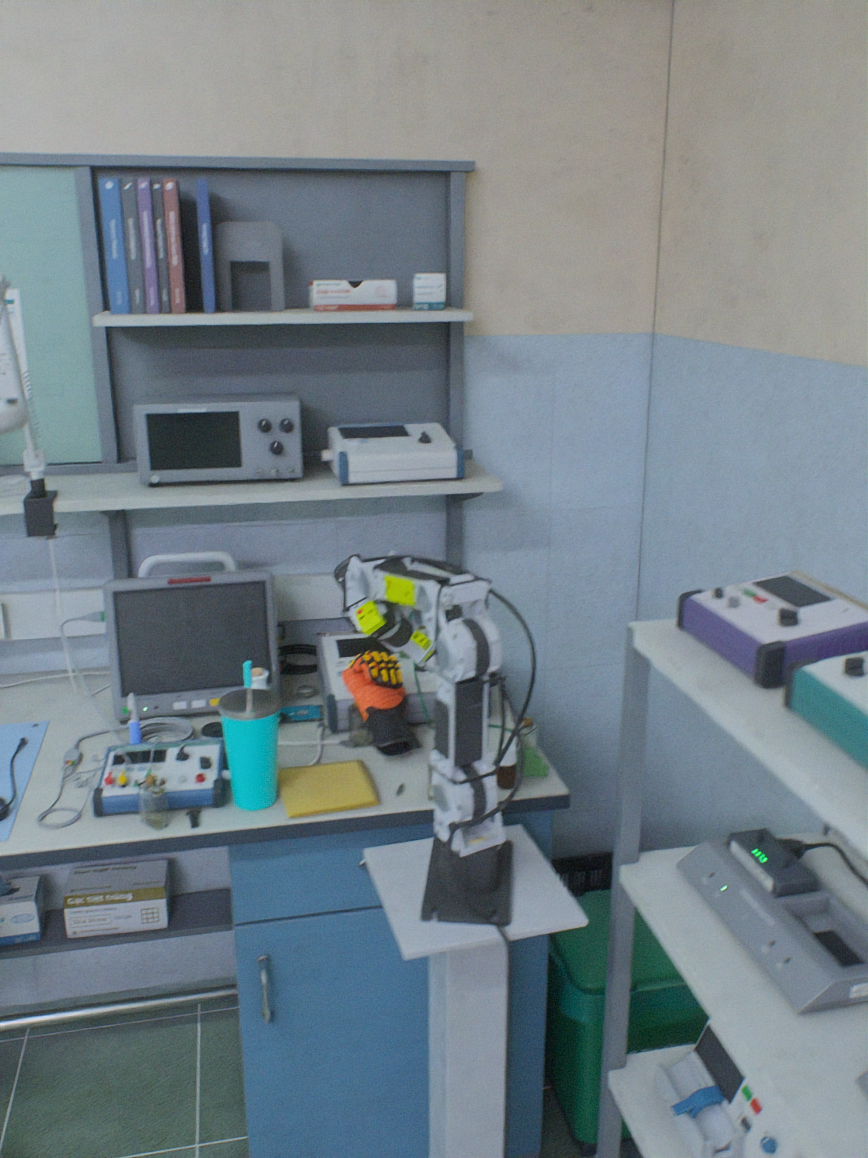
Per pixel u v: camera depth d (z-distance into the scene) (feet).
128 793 5.421
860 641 4.180
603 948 6.655
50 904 7.919
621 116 7.107
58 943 7.425
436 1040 5.349
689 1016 6.663
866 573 5.231
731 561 6.626
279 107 6.653
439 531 7.695
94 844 5.186
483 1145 5.397
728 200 6.390
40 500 6.055
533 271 7.288
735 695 4.096
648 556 7.931
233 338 6.948
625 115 7.110
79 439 6.876
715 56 6.441
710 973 4.425
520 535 7.838
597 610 8.154
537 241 7.234
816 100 5.415
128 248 6.065
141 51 6.403
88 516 7.141
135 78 6.439
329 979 5.875
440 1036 5.255
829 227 5.370
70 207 6.466
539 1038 6.307
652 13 6.955
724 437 6.617
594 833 8.754
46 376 6.721
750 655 4.184
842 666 3.815
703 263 6.764
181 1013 8.220
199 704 6.521
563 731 8.406
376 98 6.755
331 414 7.229
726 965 4.474
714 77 6.469
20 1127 7.145
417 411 7.348
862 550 5.253
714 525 6.828
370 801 5.507
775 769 3.645
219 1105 7.325
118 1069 7.654
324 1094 6.098
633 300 7.497
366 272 7.002
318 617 7.421
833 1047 4.009
